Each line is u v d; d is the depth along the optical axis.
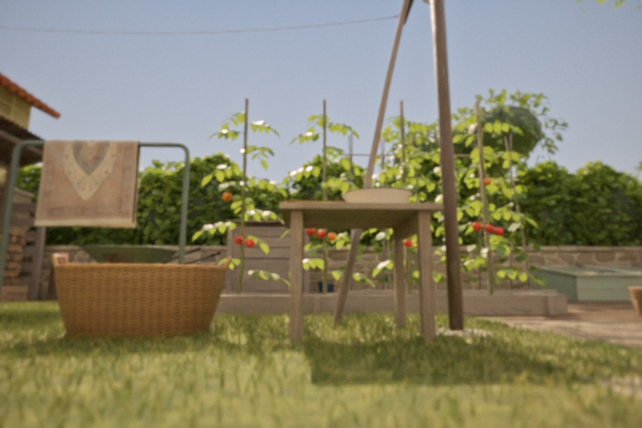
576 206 6.449
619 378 0.773
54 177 3.448
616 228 6.426
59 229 5.988
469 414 0.572
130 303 1.351
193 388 0.716
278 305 2.402
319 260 2.807
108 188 3.435
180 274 1.396
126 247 4.249
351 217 1.508
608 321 2.008
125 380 0.776
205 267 1.446
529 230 6.430
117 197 3.428
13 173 3.463
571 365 0.869
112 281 1.344
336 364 0.929
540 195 6.602
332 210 1.365
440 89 1.666
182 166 6.497
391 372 0.844
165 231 6.310
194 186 6.466
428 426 0.523
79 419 0.552
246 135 2.906
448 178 1.595
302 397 0.610
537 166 6.752
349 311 2.409
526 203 6.588
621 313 2.541
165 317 1.378
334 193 6.431
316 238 6.057
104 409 0.567
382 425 0.526
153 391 0.696
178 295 1.392
